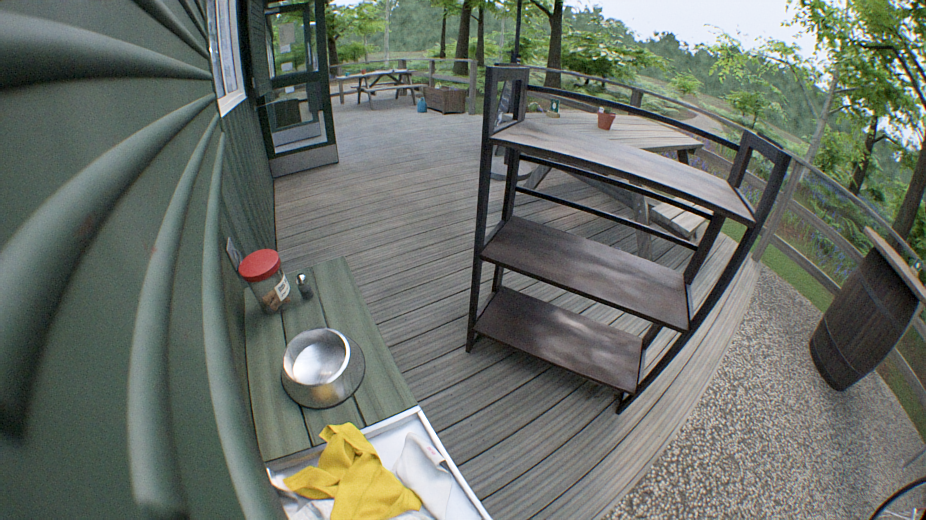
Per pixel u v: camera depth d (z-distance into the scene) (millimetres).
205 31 424
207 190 278
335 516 355
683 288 783
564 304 1455
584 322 1139
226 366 131
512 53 2174
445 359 1198
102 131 56
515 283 1574
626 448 850
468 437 932
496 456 873
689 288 771
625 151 686
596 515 669
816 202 2978
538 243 952
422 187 2484
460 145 3466
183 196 160
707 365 1092
